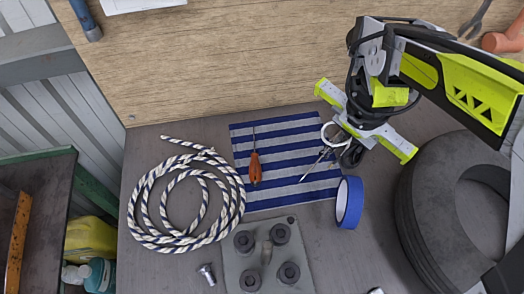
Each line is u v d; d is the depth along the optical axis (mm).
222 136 626
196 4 422
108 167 975
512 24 527
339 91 437
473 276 375
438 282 400
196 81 557
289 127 639
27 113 697
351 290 453
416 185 467
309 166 583
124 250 485
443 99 176
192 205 535
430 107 680
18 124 704
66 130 769
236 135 626
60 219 562
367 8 483
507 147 127
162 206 523
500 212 524
